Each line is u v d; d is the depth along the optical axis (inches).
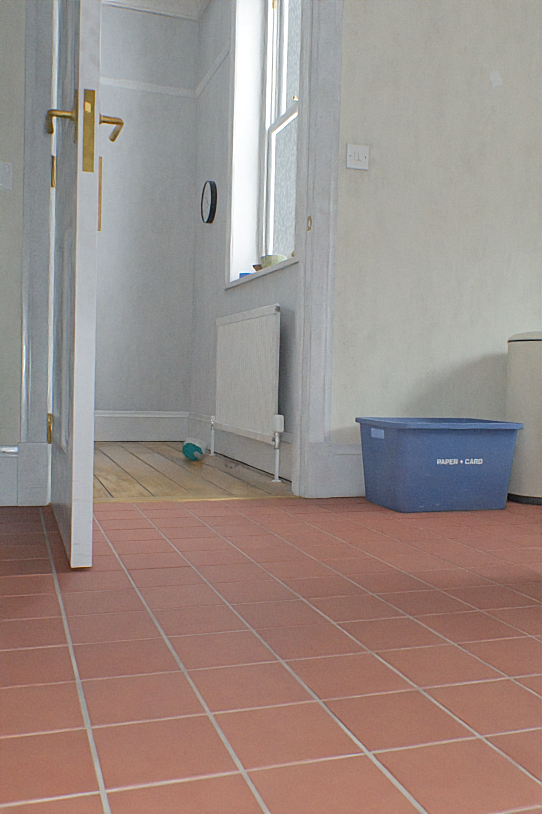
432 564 72.53
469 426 101.39
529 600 61.19
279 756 34.87
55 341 94.67
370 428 106.92
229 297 168.27
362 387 113.51
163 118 197.32
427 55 114.60
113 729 37.09
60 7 93.25
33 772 32.91
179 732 36.95
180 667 45.38
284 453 130.91
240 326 147.94
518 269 121.28
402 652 48.69
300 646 49.30
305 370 111.46
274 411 129.45
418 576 67.88
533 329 122.65
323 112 109.17
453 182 116.91
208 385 185.02
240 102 165.48
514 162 120.21
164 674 44.10
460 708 40.52
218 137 179.01
